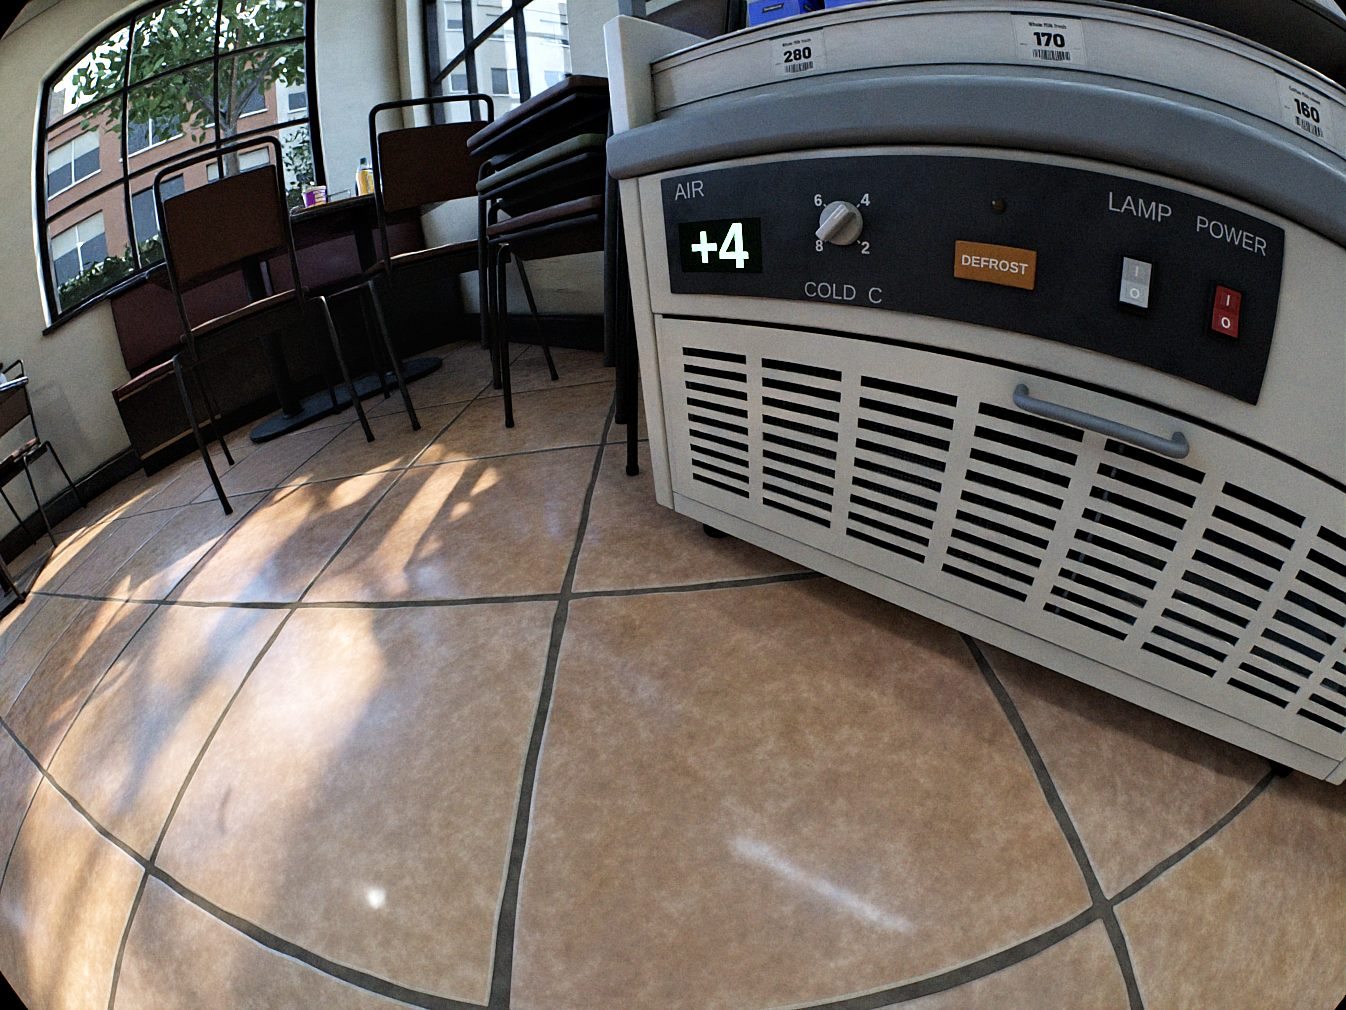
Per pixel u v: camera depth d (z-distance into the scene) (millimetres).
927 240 274
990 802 299
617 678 463
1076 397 252
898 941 225
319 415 1450
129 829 221
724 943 244
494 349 1001
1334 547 119
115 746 306
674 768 373
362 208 1206
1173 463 414
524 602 571
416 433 1152
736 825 324
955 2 184
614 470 854
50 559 781
